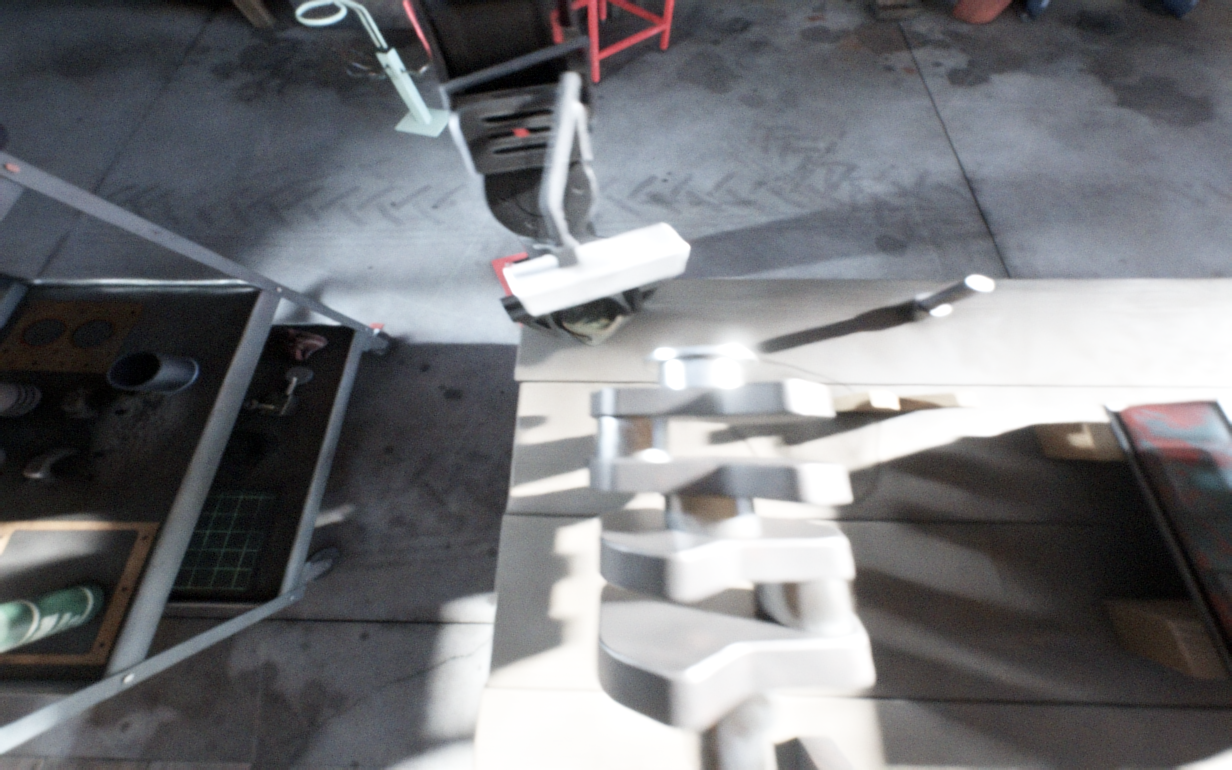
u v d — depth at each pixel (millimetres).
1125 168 1426
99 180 1488
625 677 148
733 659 156
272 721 864
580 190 180
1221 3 1788
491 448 1082
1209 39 1693
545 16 167
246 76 1707
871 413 318
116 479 622
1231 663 222
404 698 876
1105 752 237
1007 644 258
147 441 644
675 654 154
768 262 1298
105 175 1500
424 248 1343
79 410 643
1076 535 282
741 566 172
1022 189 1397
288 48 1778
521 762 240
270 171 1491
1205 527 232
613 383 332
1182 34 1709
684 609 195
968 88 1601
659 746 242
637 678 146
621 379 332
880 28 1761
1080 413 315
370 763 834
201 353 703
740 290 363
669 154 1490
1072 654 256
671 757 240
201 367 692
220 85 1687
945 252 1301
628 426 208
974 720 244
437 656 904
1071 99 1567
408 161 1499
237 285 746
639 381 332
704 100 1600
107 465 630
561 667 258
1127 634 253
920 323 348
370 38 1796
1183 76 1607
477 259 1322
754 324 350
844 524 287
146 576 554
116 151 1546
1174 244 1298
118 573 571
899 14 1761
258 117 1607
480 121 149
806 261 1297
